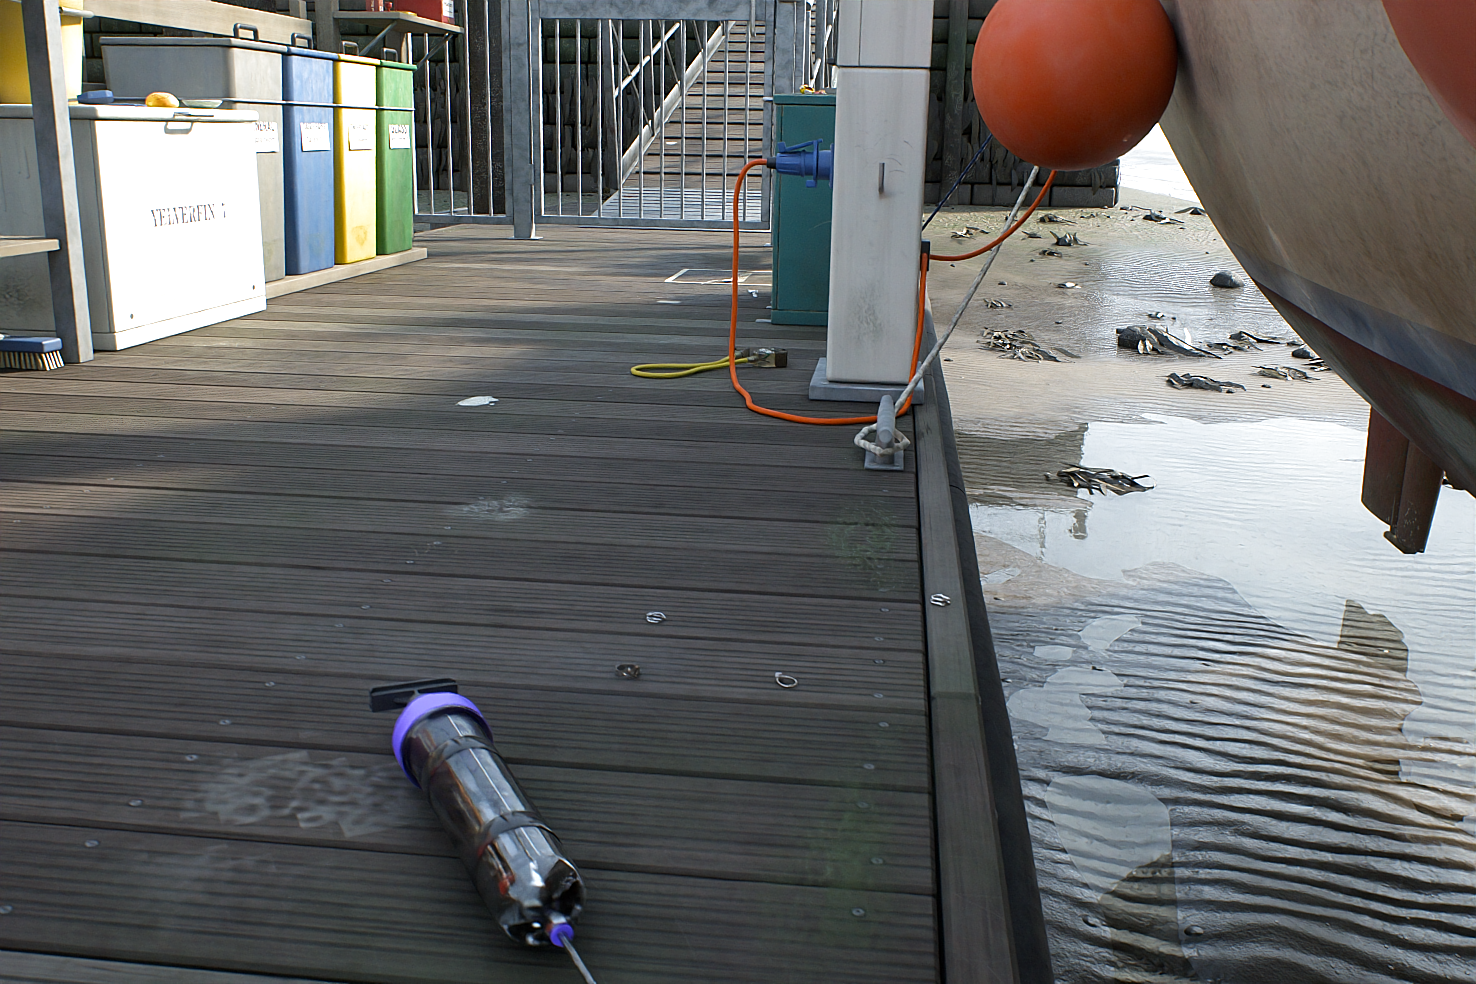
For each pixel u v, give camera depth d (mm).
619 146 6112
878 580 1550
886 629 1398
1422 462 4348
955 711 1201
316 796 1022
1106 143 2186
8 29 2875
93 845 943
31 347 2720
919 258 2533
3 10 2860
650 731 1147
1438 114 1139
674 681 1253
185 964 819
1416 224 1309
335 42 5204
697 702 1208
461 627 1376
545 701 1203
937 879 984
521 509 1809
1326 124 1462
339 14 5163
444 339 3242
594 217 6194
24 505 1776
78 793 1017
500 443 2180
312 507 1797
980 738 1148
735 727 1159
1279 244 2005
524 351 3091
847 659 1314
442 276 4608
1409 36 358
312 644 1322
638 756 1101
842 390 2576
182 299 3242
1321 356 2573
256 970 814
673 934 856
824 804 1028
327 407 2434
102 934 840
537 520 1760
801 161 2679
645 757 1099
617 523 1754
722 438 2254
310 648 1311
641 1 5930
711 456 2123
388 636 1347
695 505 1843
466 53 6081
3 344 2730
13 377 2663
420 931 853
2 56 2892
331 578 1517
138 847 943
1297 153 1622
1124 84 2116
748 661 1304
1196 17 1964
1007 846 1096
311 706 1181
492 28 8453
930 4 2411
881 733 1153
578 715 1176
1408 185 1282
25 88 2925
